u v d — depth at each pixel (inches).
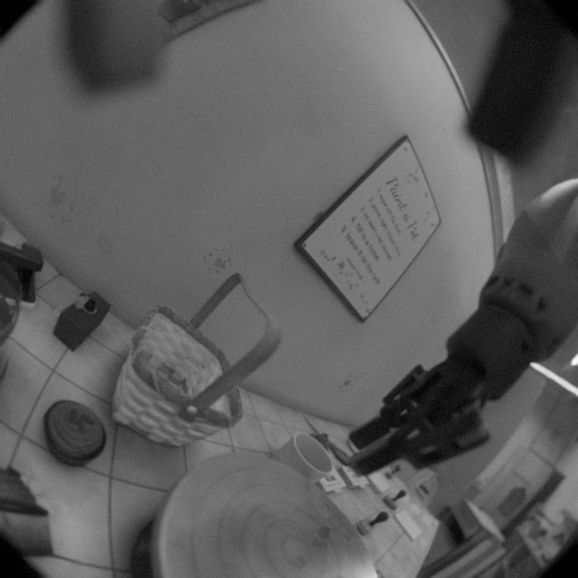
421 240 23.40
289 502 5.42
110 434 6.39
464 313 38.98
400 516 13.71
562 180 29.53
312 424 24.43
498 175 33.68
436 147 20.19
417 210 21.49
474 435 3.31
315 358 23.08
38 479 2.07
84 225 10.39
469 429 3.38
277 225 16.33
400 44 13.29
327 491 12.43
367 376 29.13
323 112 14.22
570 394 75.01
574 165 22.44
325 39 11.29
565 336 3.30
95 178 9.72
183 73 9.31
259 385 21.28
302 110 13.60
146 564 2.18
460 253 29.68
